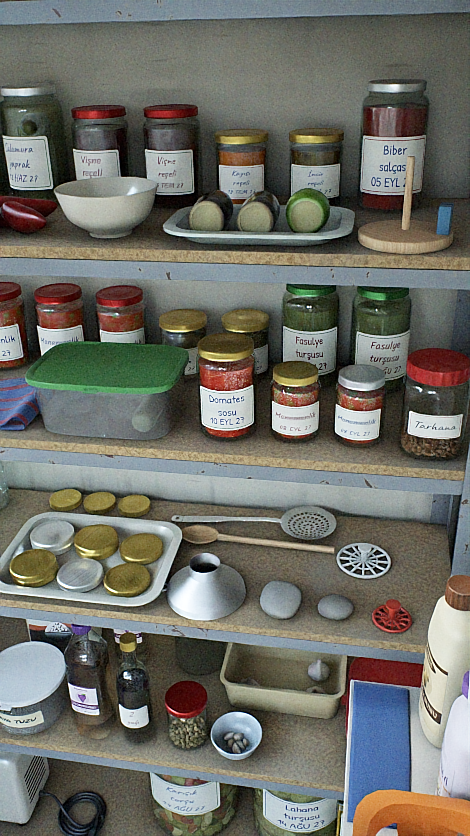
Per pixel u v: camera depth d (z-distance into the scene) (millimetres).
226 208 985
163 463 1121
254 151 1125
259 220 969
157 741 1487
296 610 1245
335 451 1093
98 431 1163
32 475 1632
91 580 1333
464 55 1115
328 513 1498
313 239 923
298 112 1193
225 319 1278
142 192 979
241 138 1102
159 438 1139
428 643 997
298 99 1184
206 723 1502
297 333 1230
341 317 1339
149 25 1172
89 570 1356
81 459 1145
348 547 1416
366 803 856
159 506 1556
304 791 1416
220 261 958
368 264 927
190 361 1291
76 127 1166
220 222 980
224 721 1486
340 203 1173
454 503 1477
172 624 1272
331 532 1441
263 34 1149
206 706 1559
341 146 1205
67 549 1424
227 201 1000
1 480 1654
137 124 1245
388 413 1192
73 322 1324
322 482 1087
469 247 939
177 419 1192
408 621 1241
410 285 930
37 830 1771
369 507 1517
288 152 1224
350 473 1072
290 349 1252
